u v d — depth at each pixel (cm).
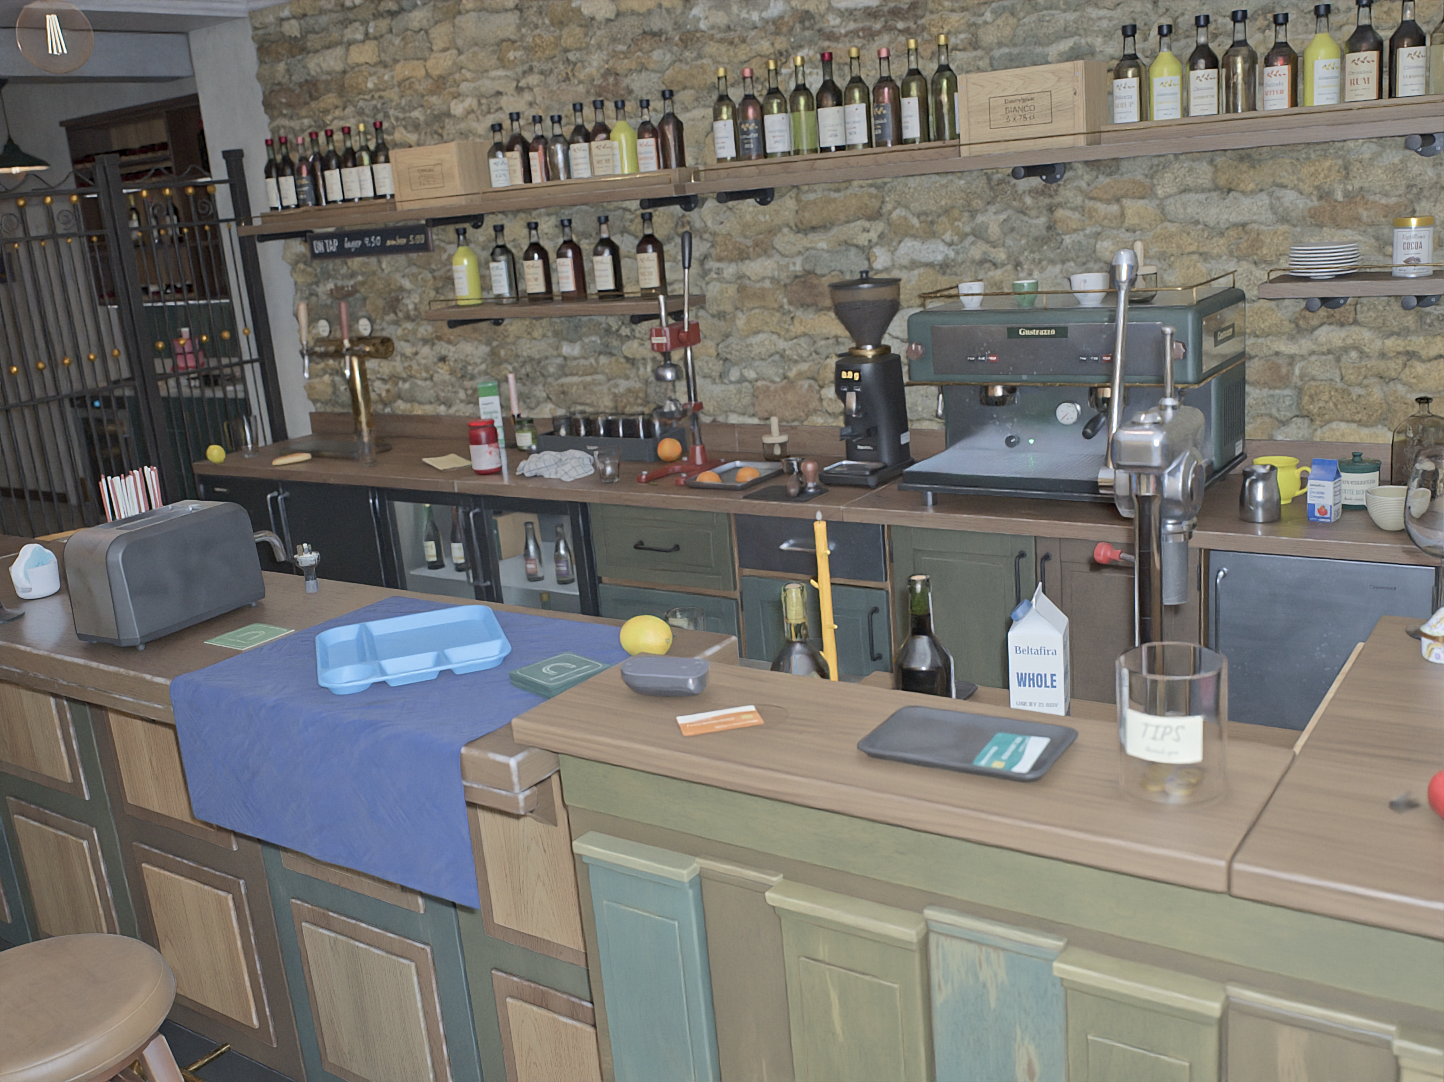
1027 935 126.8
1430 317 313.8
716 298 428.7
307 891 240.0
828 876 140.3
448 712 168.3
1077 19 343.4
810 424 421.7
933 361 335.4
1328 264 307.2
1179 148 313.1
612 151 415.2
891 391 370.9
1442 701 132.7
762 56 398.1
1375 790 116.1
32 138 859.1
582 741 145.1
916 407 397.0
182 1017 279.9
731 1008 152.4
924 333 335.2
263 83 521.8
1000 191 366.2
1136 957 122.1
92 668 201.4
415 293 505.3
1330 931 110.5
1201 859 108.1
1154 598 157.8
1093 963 122.7
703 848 149.4
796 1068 147.2
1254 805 115.6
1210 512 311.8
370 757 166.4
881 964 136.7
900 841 133.1
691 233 388.7
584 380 466.6
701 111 414.9
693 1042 155.5
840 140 373.3
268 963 254.2
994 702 203.1
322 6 493.2
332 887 235.1
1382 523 284.0
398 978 227.6
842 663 365.1
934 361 335.2
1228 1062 118.8
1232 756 125.2
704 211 420.6
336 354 504.3
